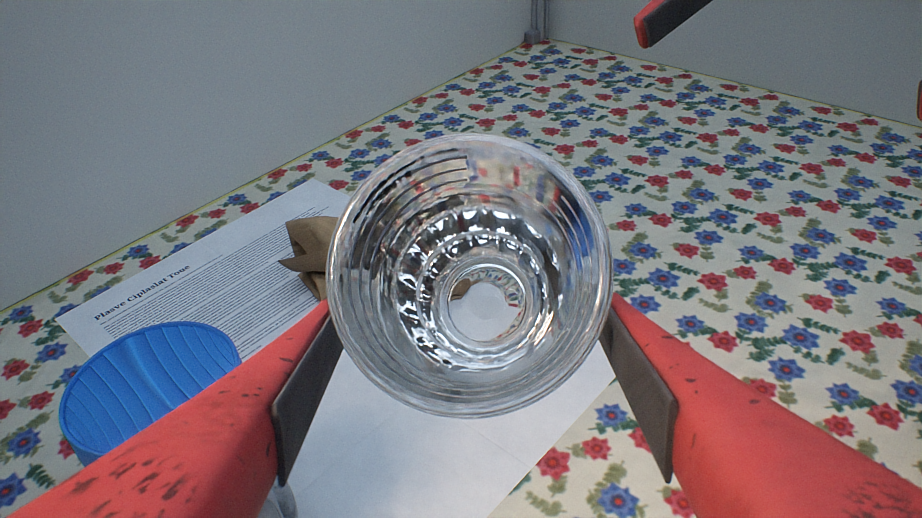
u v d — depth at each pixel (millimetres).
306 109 788
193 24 647
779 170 711
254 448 93
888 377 481
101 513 72
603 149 770
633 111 841
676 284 578
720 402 95
